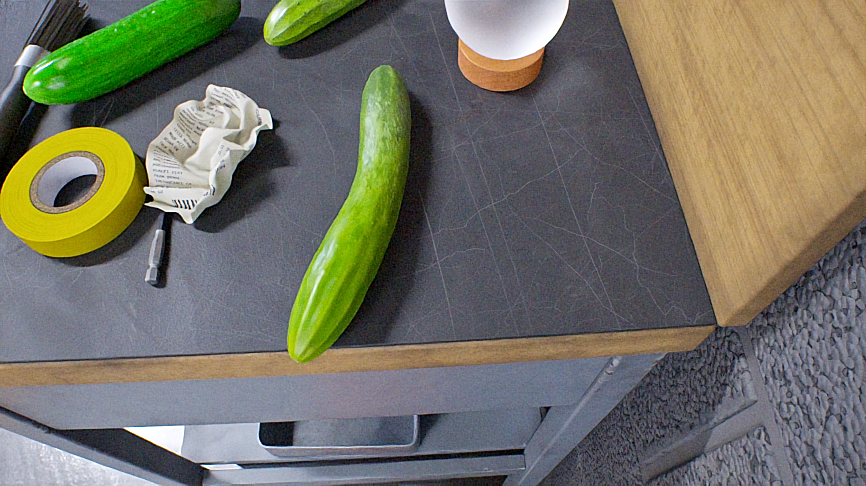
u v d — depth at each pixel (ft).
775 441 1.003
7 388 1.191
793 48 0.770
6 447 3.795
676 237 1.125
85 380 1.102
